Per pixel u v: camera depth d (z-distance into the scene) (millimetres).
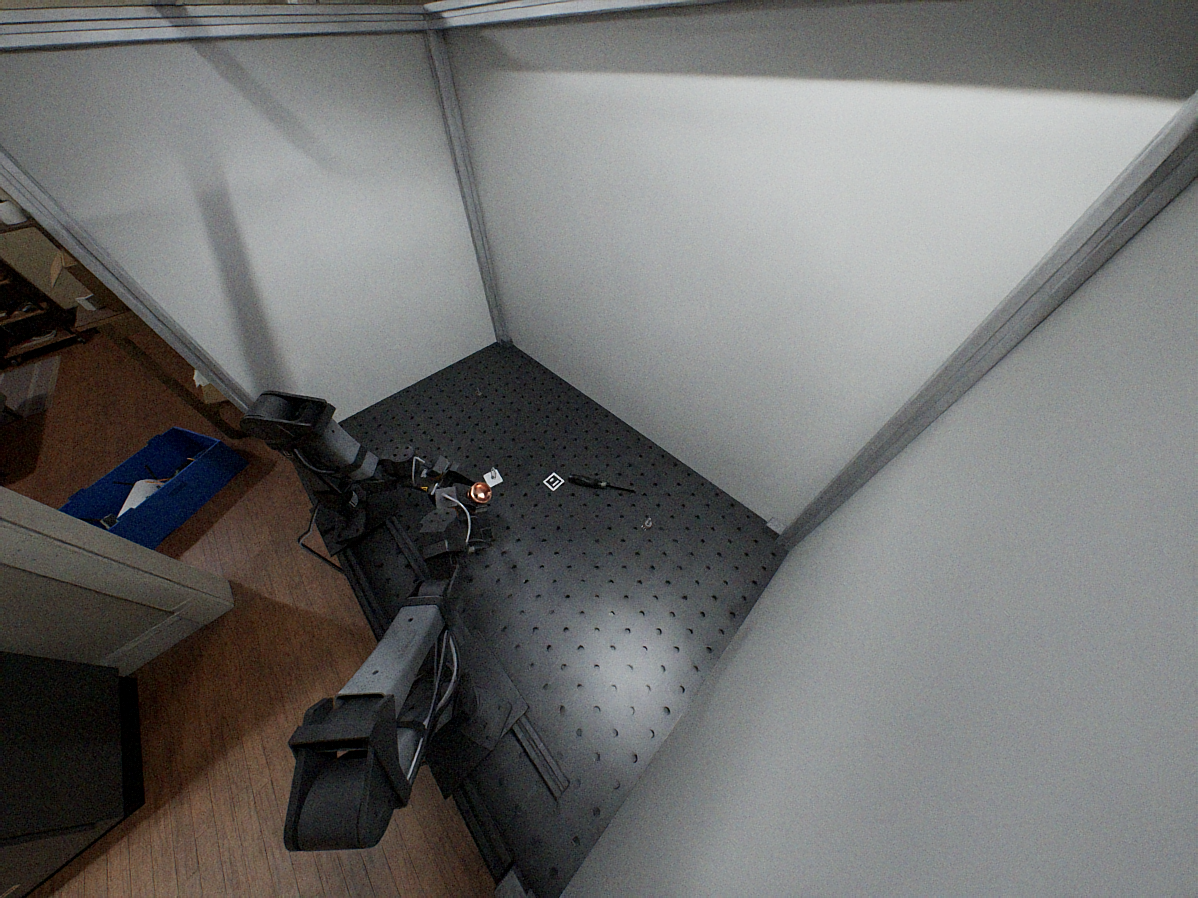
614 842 484
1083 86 311
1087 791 98
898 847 135
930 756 150
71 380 2671
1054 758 110
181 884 1013
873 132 425
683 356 850
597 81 641
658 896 274
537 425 1205
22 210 2715
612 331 994
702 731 483
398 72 860
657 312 836
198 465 1827
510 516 978
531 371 1400
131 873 1028
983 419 350
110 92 609
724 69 498
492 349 1507
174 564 1374
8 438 2271
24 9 503
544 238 992
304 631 1464
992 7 323
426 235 1112
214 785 1156
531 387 1336
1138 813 86
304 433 672
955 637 185
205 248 795
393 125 909
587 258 910
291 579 1610
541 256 1047
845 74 416
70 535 1061
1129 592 123
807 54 430
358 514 942
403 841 1065
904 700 187
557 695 708
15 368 2807
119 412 2407
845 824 166
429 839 1067
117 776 1095
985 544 215
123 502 1844
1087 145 325
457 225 1162
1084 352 260
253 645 1433
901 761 162
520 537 936
